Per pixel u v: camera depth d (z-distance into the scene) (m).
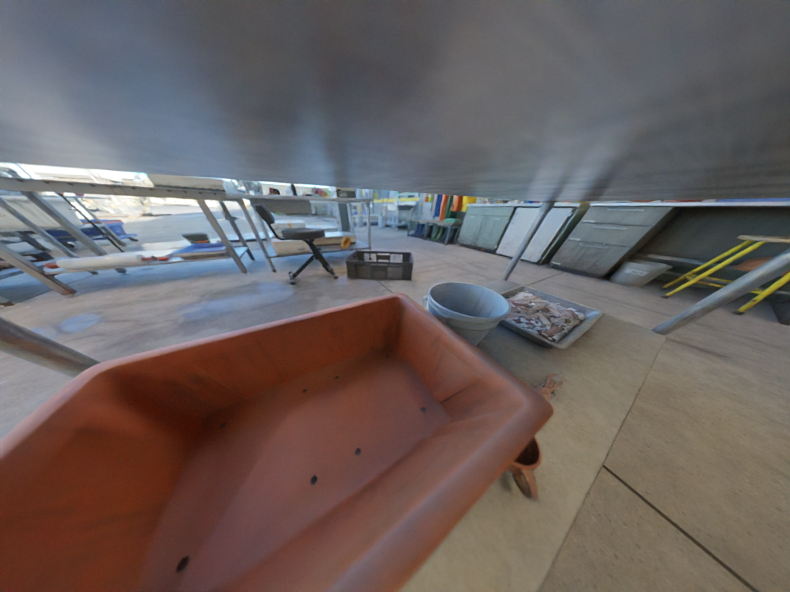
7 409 0.530
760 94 0.065
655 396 0.606
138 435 0.262
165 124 0.101
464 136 0.109
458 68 0.056
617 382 0.460
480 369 0.295
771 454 0.465
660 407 0.572
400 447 0.323
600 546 0.332
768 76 0.057
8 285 1.296
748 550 0.331
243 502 0.260
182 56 0.054
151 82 0.066
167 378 0.307
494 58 0.052
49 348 0.307
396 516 0.150
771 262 0.461
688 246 1.490
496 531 0.244
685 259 1.485
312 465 0.298
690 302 1.254
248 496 0.265
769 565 0.318
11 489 0.168
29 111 0.089
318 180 0.309
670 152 0.130
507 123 0.091
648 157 0.143
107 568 0.192
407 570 0.123
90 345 0.772
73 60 0.056
